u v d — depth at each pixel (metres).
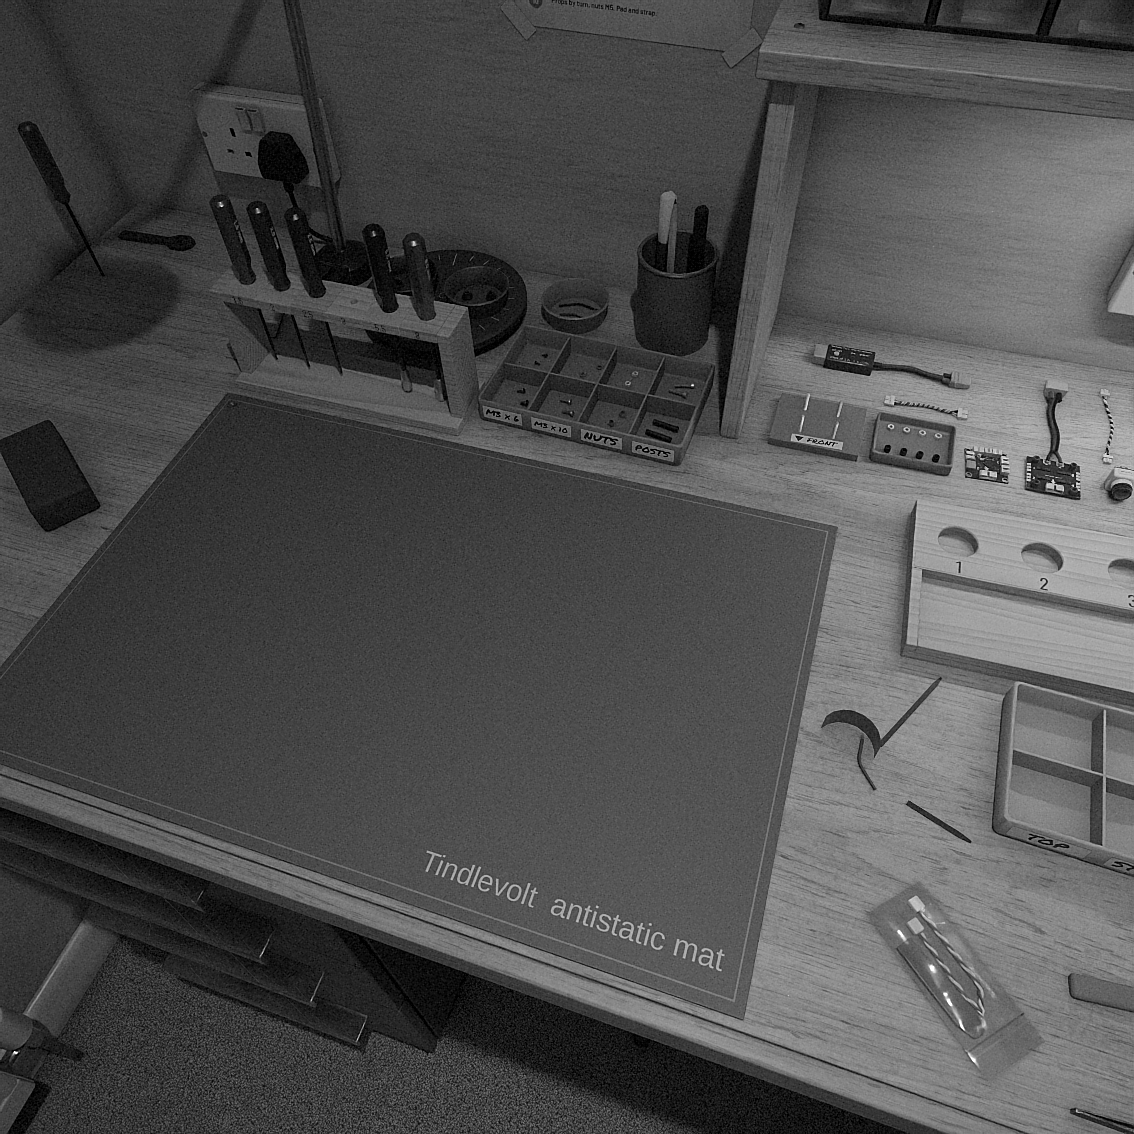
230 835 0.609
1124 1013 0.528
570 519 0.773
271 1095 1.302
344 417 0.864
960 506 0.771
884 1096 0.506
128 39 0.943
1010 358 0.886
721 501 0.780
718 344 0.913
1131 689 0.638
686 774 0.625
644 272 0.848
